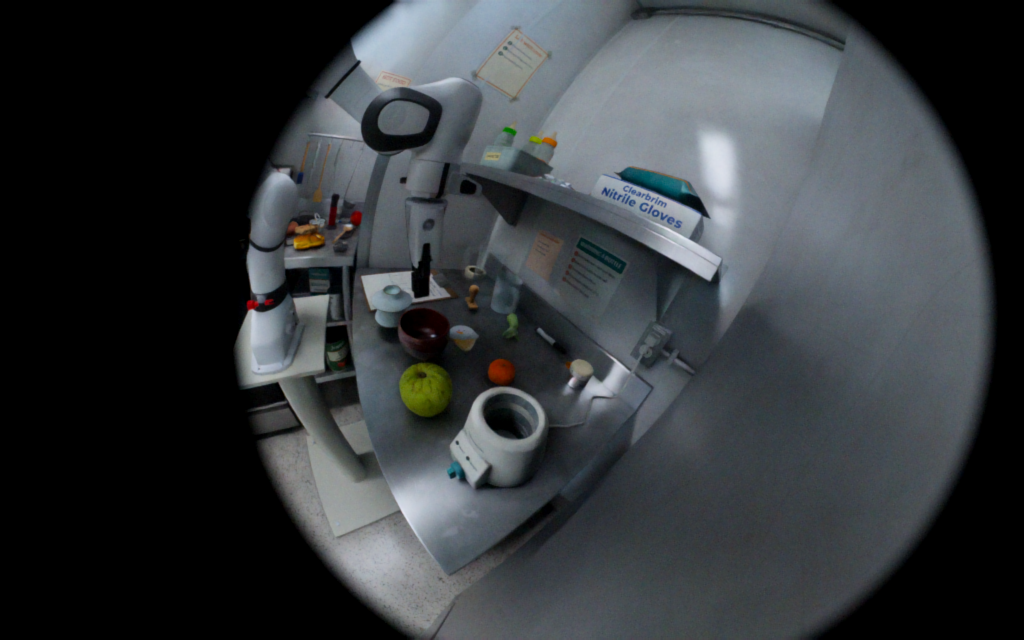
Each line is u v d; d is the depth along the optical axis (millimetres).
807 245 151
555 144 485
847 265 67
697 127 447
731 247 461
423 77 212
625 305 602
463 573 314
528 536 647
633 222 253
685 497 88
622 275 597
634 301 589
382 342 304
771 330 150
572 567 96
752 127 376
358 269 380
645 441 409
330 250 308
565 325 675
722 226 465
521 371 508
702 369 411
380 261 486
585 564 90
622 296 604
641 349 541
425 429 246
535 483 282
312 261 228
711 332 502
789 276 173
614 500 209
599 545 111
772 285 233
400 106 86
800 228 206
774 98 314
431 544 104
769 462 55
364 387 207
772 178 385
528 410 300
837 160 111
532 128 675
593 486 556
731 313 476
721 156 436
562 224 681
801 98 268
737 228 448
